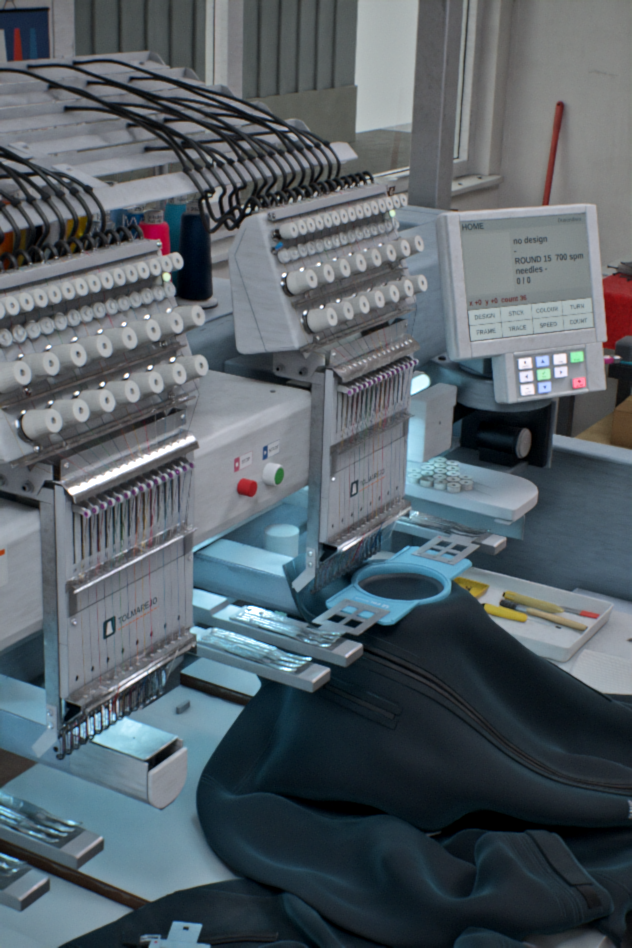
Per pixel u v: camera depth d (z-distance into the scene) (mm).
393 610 1738
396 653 1731
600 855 1730
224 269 3992
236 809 1751
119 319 1372
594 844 1750
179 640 1463
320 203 1666
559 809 1704
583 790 1754
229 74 3886
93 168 1557
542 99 5223
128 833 1750
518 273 2114
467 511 2211
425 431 2121
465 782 1688
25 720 1521
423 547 1916
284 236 1579
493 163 5315
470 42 5137
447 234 2054
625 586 2549
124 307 1370
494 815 1771
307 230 1604
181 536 1427
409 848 1636
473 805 1698
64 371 1282
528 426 2335
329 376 1648
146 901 1635
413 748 1701
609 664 2200
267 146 1881
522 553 2635
